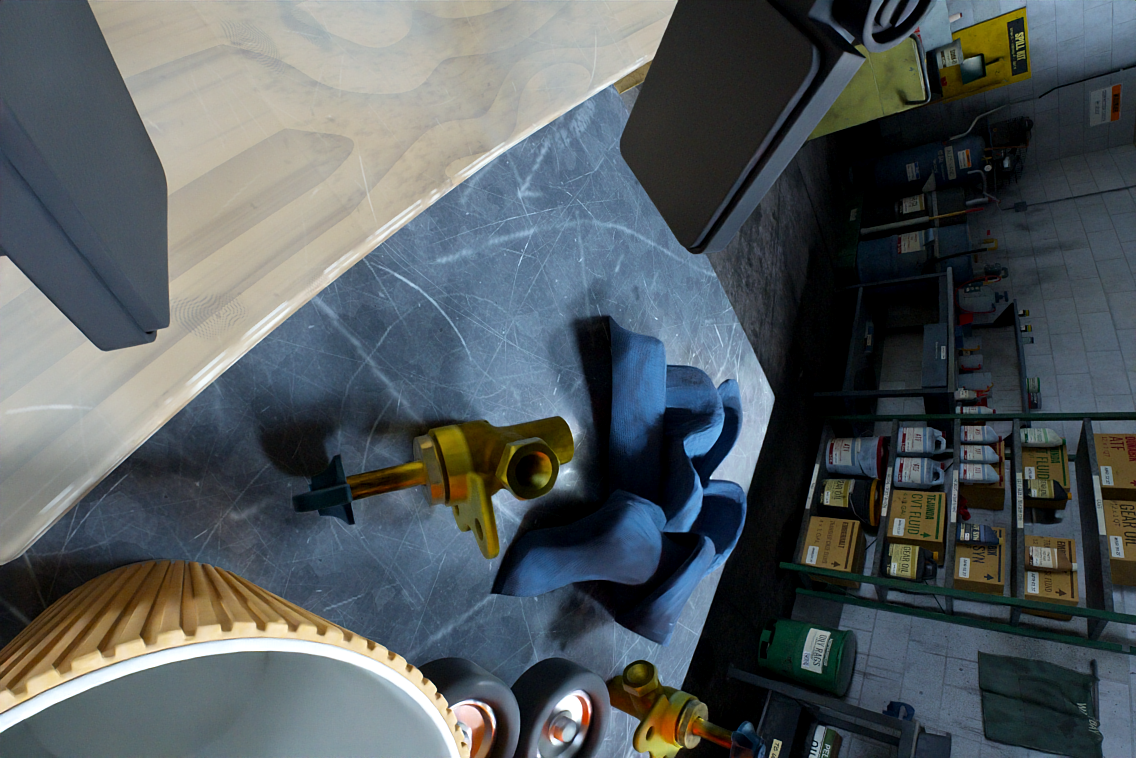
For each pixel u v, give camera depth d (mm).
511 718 183
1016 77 3713
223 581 110
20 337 61
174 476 141
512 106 159
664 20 202
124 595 83
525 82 160
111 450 70
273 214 89
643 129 84
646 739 251
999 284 3597
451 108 141
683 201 80
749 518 2463
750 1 58
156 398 75
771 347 2732
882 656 2502
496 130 158
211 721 140
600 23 172
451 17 141
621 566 253
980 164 3919
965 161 3967
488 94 154
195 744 136
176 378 77
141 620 64
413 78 128
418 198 120
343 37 108
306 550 171
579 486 281
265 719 142
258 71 87
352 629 182
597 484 293
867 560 2910
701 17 65
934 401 2864
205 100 79
